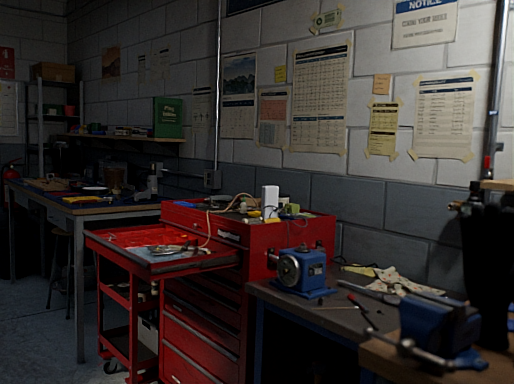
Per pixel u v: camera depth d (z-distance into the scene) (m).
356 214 1.895
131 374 2.217
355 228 1.904
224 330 1.813
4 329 3.093
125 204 2.744
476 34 1.485
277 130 2.243
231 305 1.744
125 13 3.524
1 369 2.580
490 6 1.448
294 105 2.144
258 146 2.360
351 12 1.867
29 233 4.235
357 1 1.842
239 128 2.471
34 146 4.405
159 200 2.959
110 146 3.799
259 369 1.588
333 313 1.331
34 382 2.460
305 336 1.901
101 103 3.986
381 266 1.813
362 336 1.197
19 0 4.301
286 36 2.168
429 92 1.618
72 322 3.245
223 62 2.556
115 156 3.767
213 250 1.831
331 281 1.630
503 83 1.430
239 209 2.084
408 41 1.671
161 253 1.642
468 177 1.527
